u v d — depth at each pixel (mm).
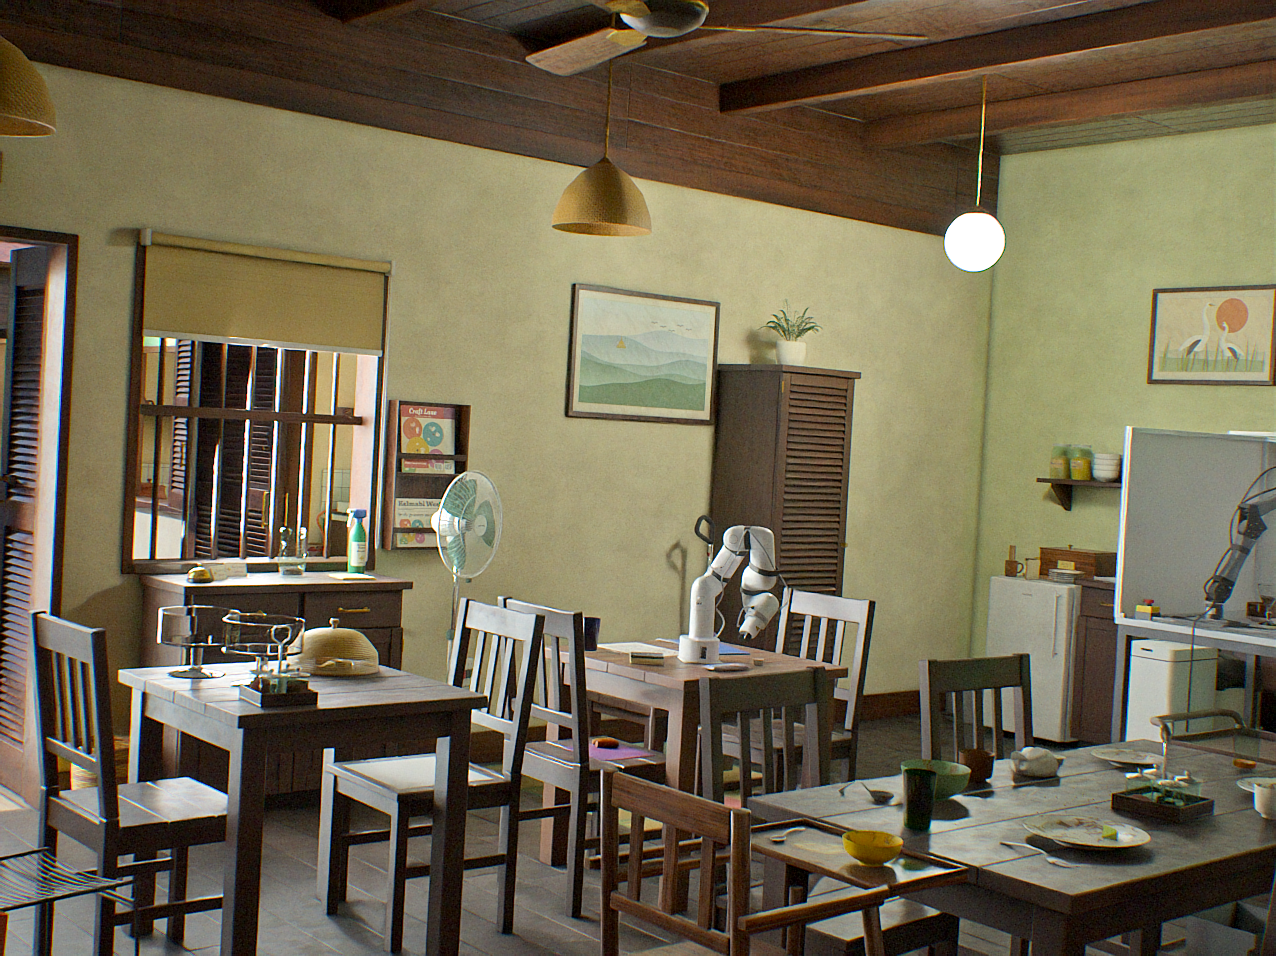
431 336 6698
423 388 6686
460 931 4649
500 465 6964
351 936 4548
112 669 5877
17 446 6095
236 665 4664
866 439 8506
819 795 3376
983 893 2901
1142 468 6286
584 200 5823
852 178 8318
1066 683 8065
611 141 7263
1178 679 6743
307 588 5913
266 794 5872
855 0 5633
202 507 8322
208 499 8247
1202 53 6594
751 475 7570
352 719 4157
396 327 6585
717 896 3601
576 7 6426
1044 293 8864
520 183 6952
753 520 7551
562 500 7197
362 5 6216
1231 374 7983
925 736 4138
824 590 7693
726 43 6874
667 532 7619
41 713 4140
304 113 6248
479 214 6821
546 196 7047
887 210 8474
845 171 8281
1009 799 3442
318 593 5966
